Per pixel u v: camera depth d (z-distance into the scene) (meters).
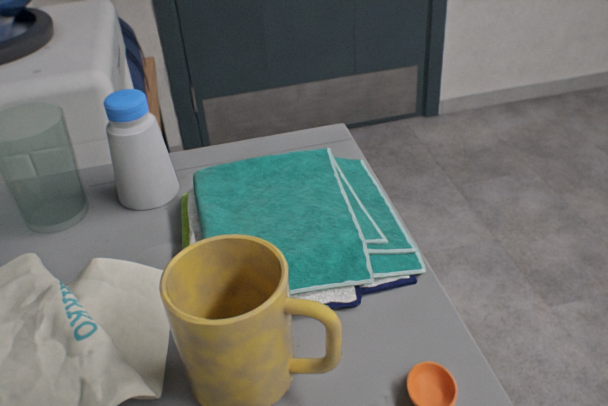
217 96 2.276
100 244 0.555
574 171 2.164
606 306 1.647
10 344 0.432
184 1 2.050
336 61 2.308
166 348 0.449
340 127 0.700
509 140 2.358
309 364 0.396
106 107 0.544
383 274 0.483
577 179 2.124
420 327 0.452
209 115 2.312
